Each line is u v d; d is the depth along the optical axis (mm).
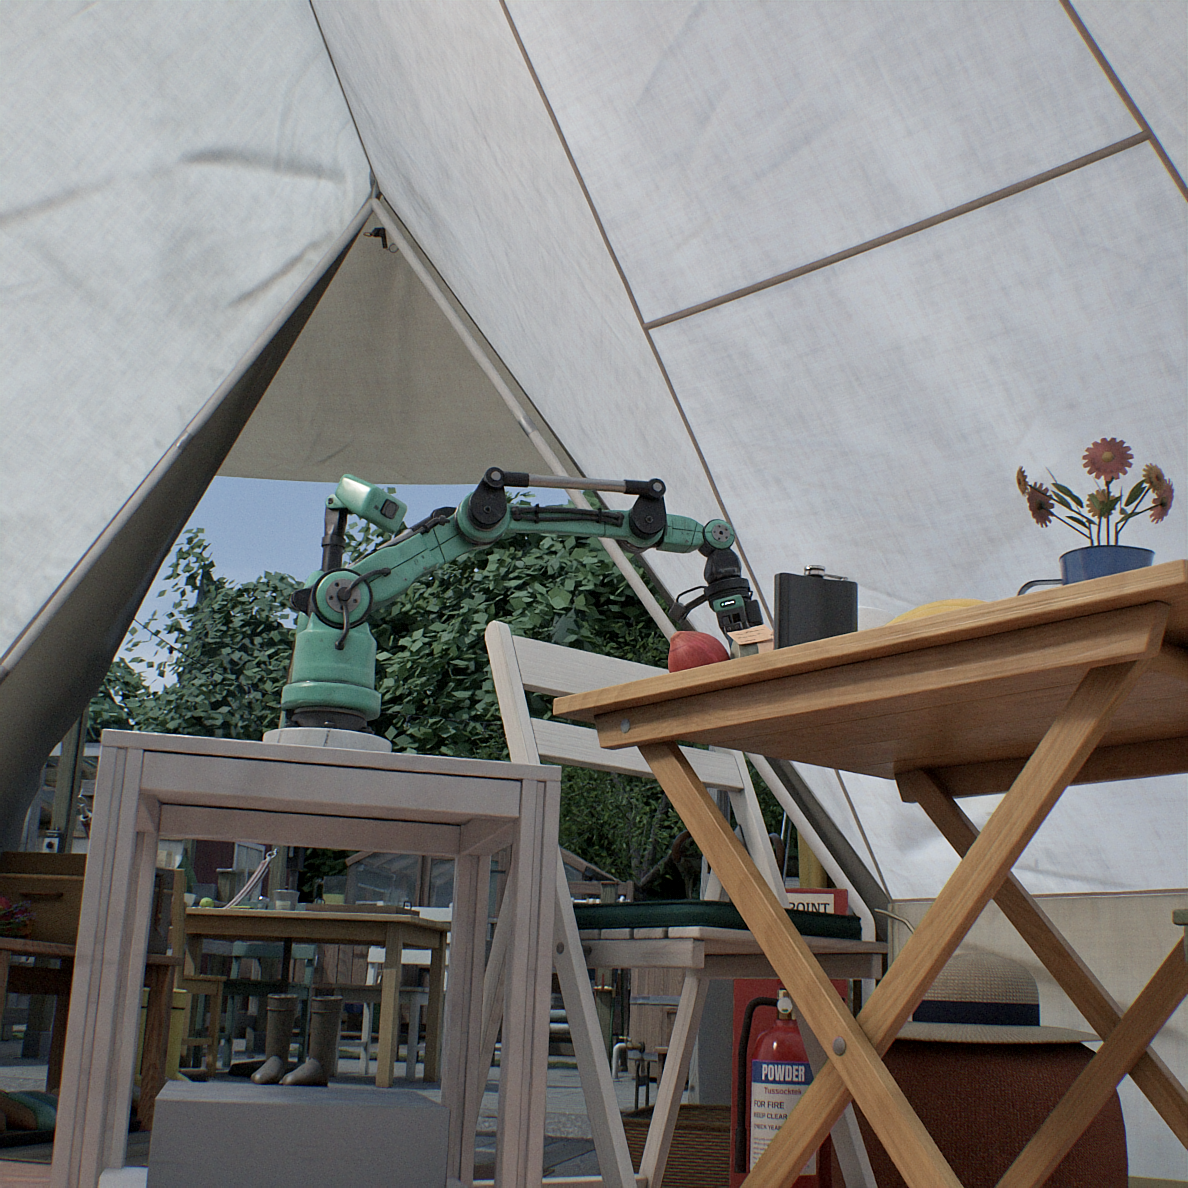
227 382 3321
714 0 1854
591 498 48121
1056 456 2003
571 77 2042
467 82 2317
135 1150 3359
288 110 3115
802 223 1988
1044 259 1848
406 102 2697
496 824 1638
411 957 7703
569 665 2074
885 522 2225
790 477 2275
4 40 2561
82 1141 1321
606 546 3050
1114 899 2488
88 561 3268
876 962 1853
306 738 1614
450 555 1786
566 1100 6145
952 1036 2005
